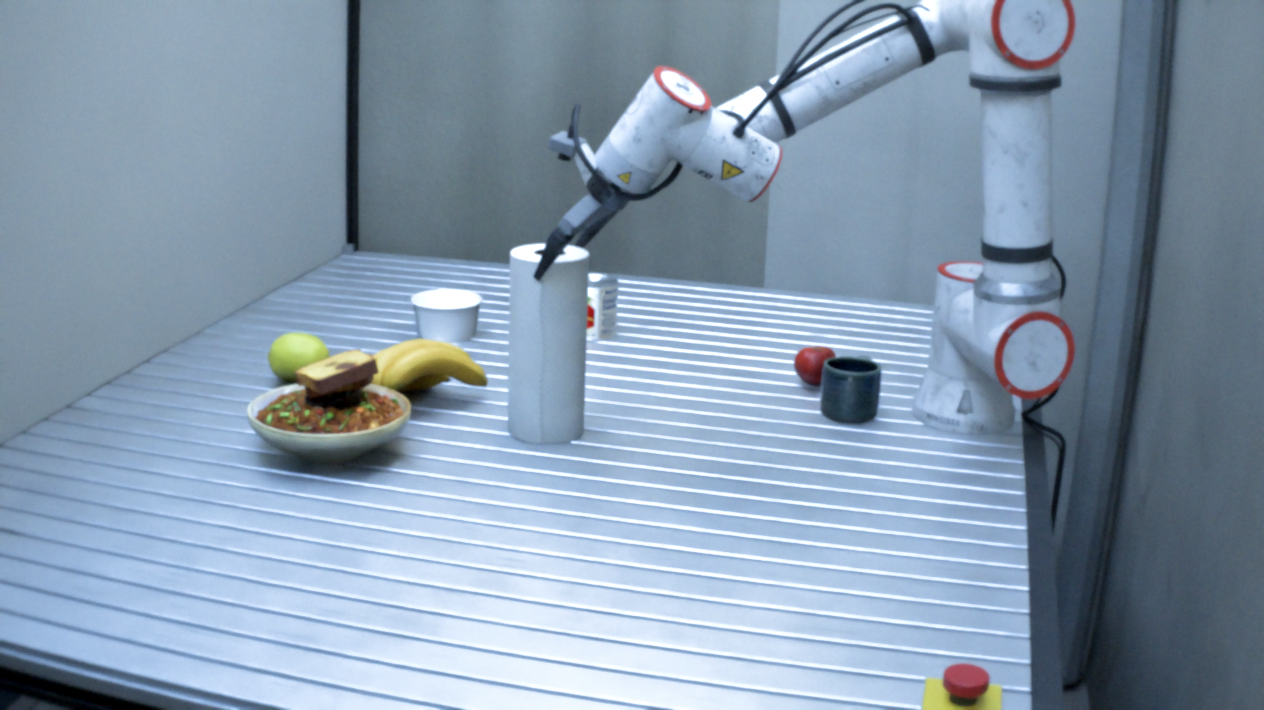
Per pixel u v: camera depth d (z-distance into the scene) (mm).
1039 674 1346
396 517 1647
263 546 1552
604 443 1903
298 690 1266
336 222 2806
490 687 1294
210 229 2311
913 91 2776
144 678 1269
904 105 2788
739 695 1298
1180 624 2066
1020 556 1602
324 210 2744
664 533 1638
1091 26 2662
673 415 2017
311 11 2571
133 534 1568
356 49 2745
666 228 2966
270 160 2494
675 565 1558
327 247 2778
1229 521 1823
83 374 1980
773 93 1692
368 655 1337
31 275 1825
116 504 1633
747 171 1739
